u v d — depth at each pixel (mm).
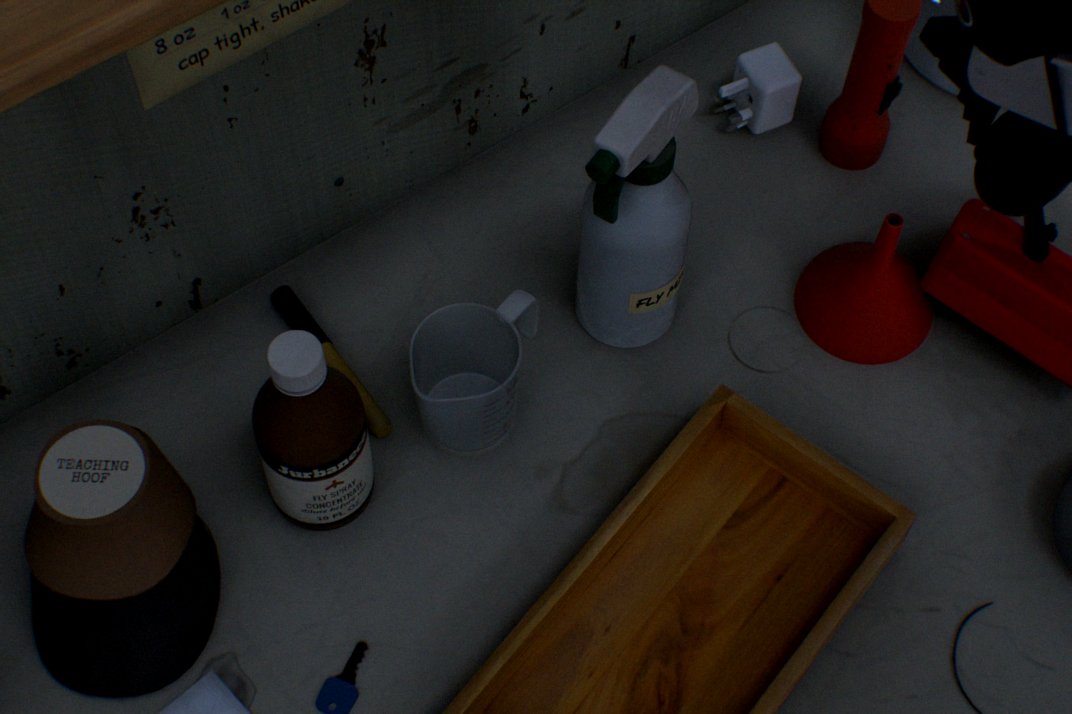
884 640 1026
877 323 1114
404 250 1170
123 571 941
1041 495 1081
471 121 1175
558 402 1109
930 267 1124
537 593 1037
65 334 1060
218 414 1098
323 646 1016
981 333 1146
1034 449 1099
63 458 934
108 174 970
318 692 1000
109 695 990
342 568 1043
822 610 1025
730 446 1083
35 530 946
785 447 1044
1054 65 748
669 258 1044
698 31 1284
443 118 1149
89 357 1095
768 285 1162
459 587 1038
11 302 1001
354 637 1019
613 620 1017
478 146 1206
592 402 1110
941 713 1003
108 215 998
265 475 1075
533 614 974
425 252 1170
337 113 1067
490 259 1168
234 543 1050
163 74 935
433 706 998
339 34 1008
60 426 1091
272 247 1135
